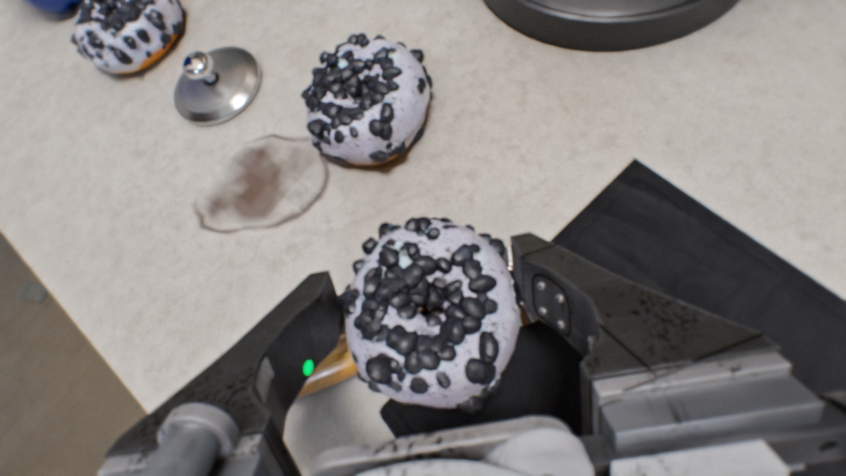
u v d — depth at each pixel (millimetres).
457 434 67
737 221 183
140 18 276
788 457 76
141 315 226
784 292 169
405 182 223
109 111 290
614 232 191
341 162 236
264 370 118
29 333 1332
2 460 1193
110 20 277
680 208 189
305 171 238
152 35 282
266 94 266
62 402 1221
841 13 208
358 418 185
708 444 76
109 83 301
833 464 147
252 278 220
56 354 1284
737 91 204
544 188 206
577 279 120
